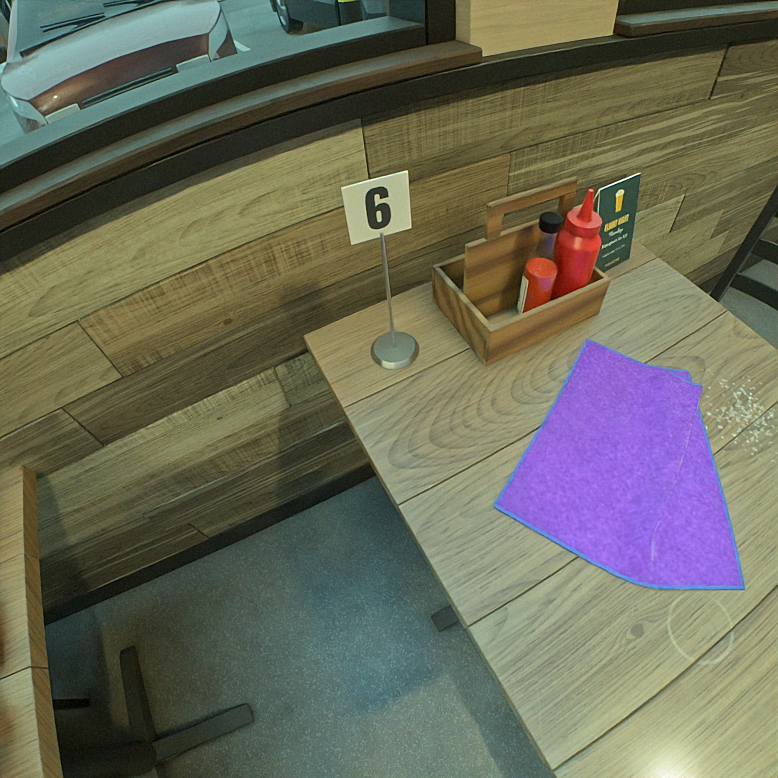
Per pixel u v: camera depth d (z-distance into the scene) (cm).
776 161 111.4
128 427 73.6
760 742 29.5
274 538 123.7
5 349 52.6
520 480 48.7
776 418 48.3
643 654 36.0
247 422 87.8
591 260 53.5
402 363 60.5
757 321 148.6
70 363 59.2
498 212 49.3
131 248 52.6
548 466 49.3
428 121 58.5
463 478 50.1
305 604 111.4
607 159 79.2
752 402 50.2
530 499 47.2
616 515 44.6
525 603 40.9
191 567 120.3
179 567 120.1
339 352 63.8
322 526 124.5
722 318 59.2
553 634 38.6
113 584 110.7
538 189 49.3
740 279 78.6
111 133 45.1
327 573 116.0
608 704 34.0
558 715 34.2
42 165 43.6
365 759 87.1
